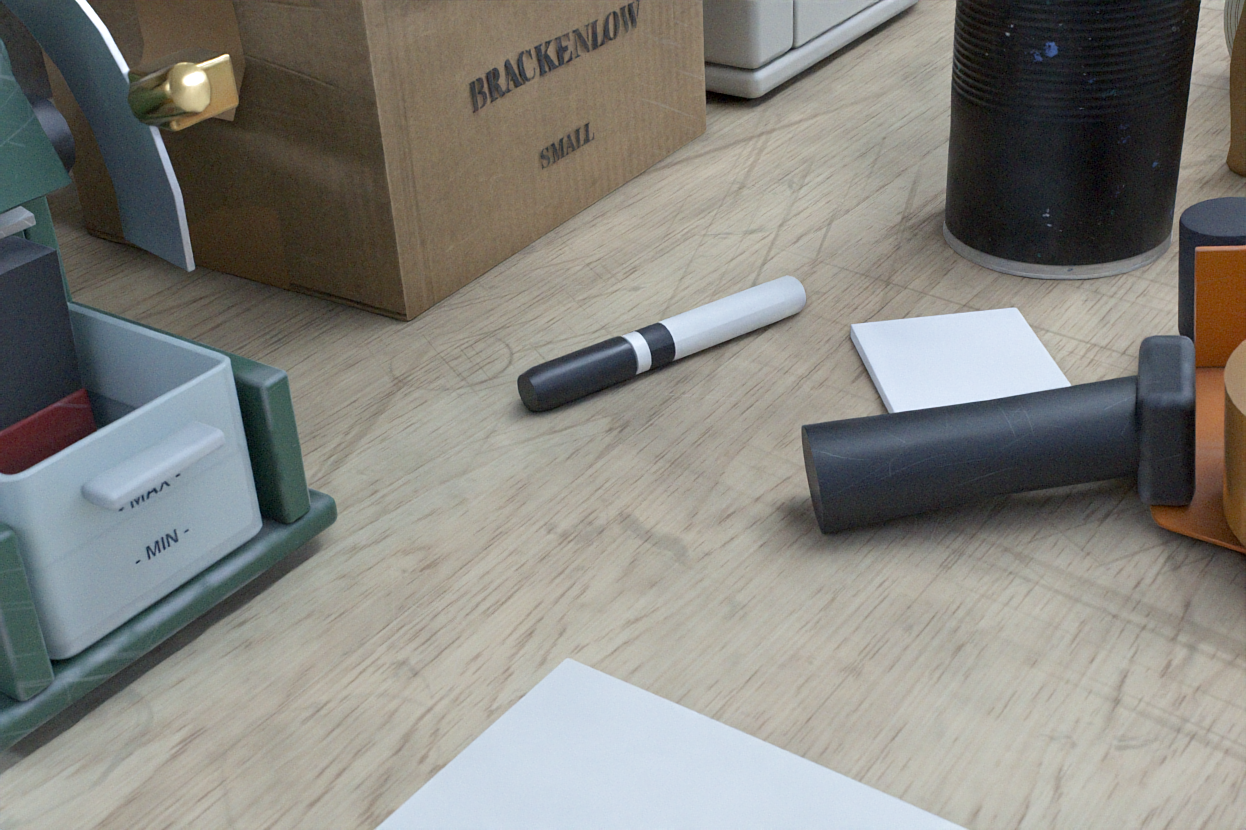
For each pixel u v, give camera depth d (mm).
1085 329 703
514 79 771
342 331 739
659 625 546
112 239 833
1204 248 625
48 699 506
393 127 704
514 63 772
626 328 727
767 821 457
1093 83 699
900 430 571
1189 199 809
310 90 710
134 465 507
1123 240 737
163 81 513
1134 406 567
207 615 565
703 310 700
